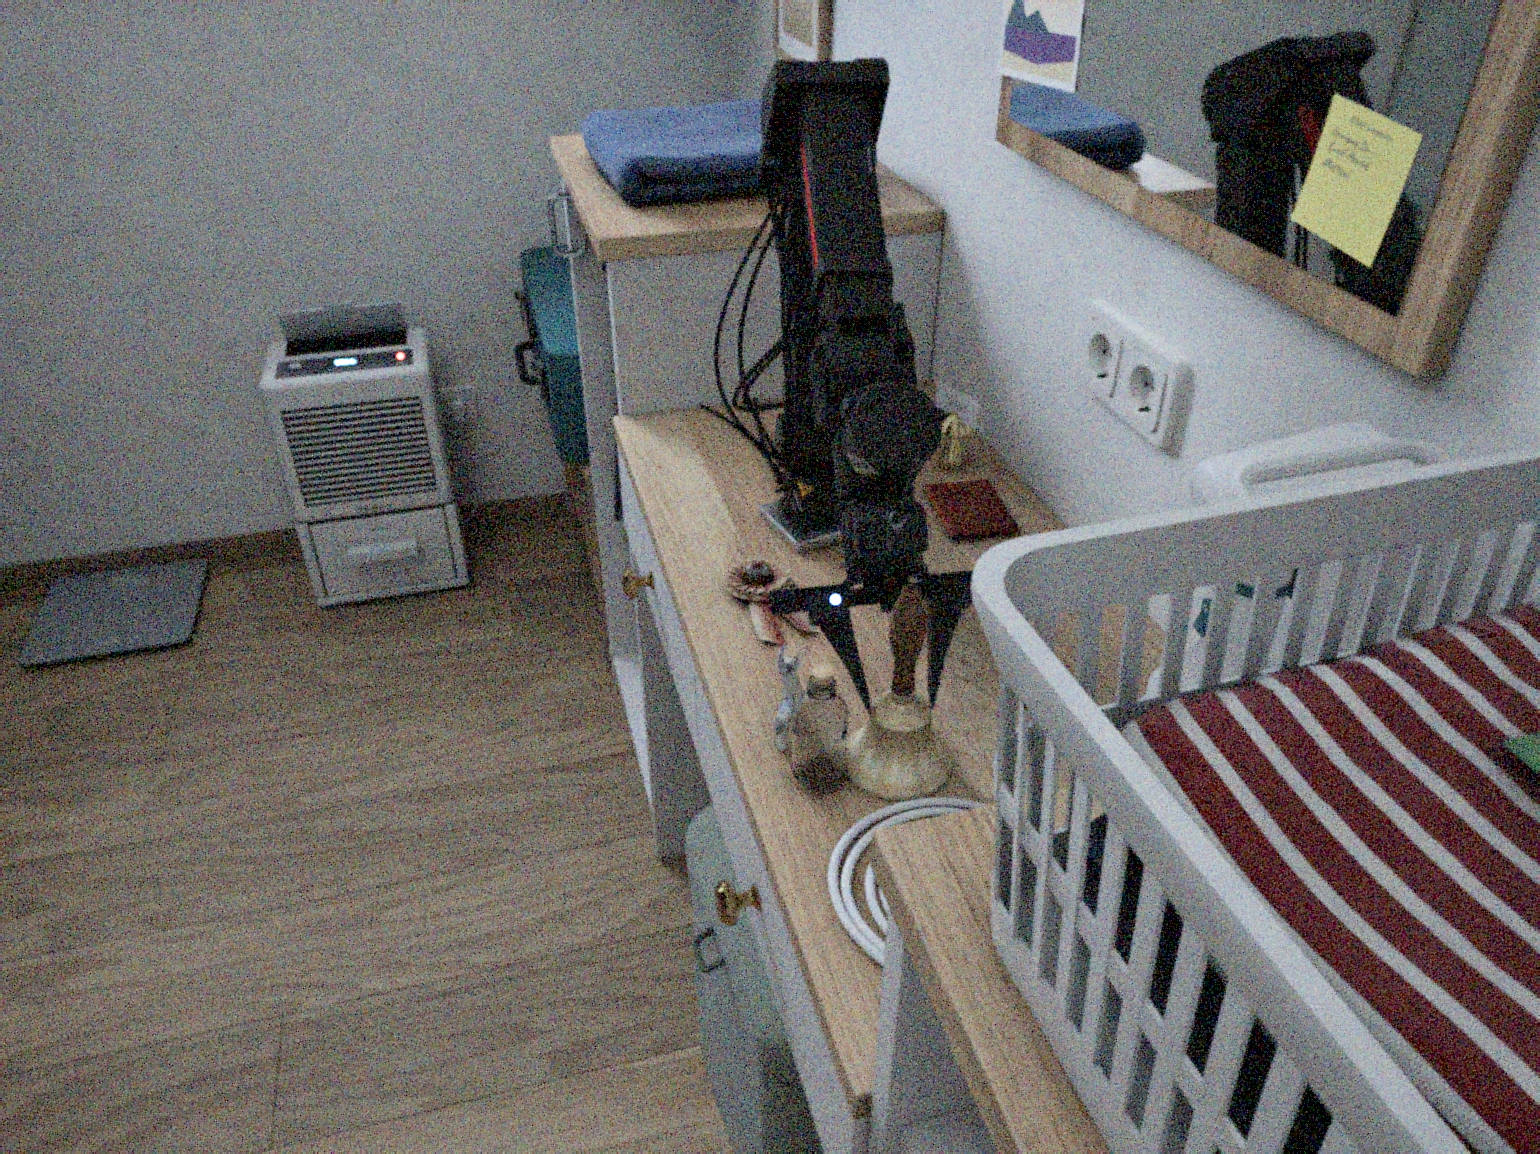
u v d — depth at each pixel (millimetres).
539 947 1629
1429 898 340
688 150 1354
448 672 2143
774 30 1786
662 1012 1542
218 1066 1476
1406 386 691
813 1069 747
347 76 2022
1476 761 386
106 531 2357
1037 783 456
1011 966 445
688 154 1308
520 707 2060
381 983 1579
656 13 2100
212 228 2099
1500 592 647
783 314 976
